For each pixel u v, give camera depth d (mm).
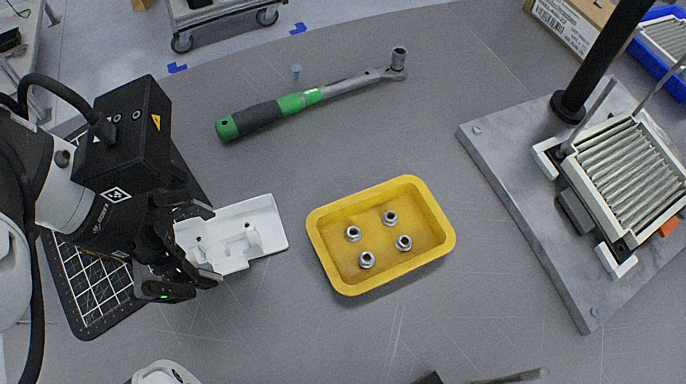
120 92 212
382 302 388
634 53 610
